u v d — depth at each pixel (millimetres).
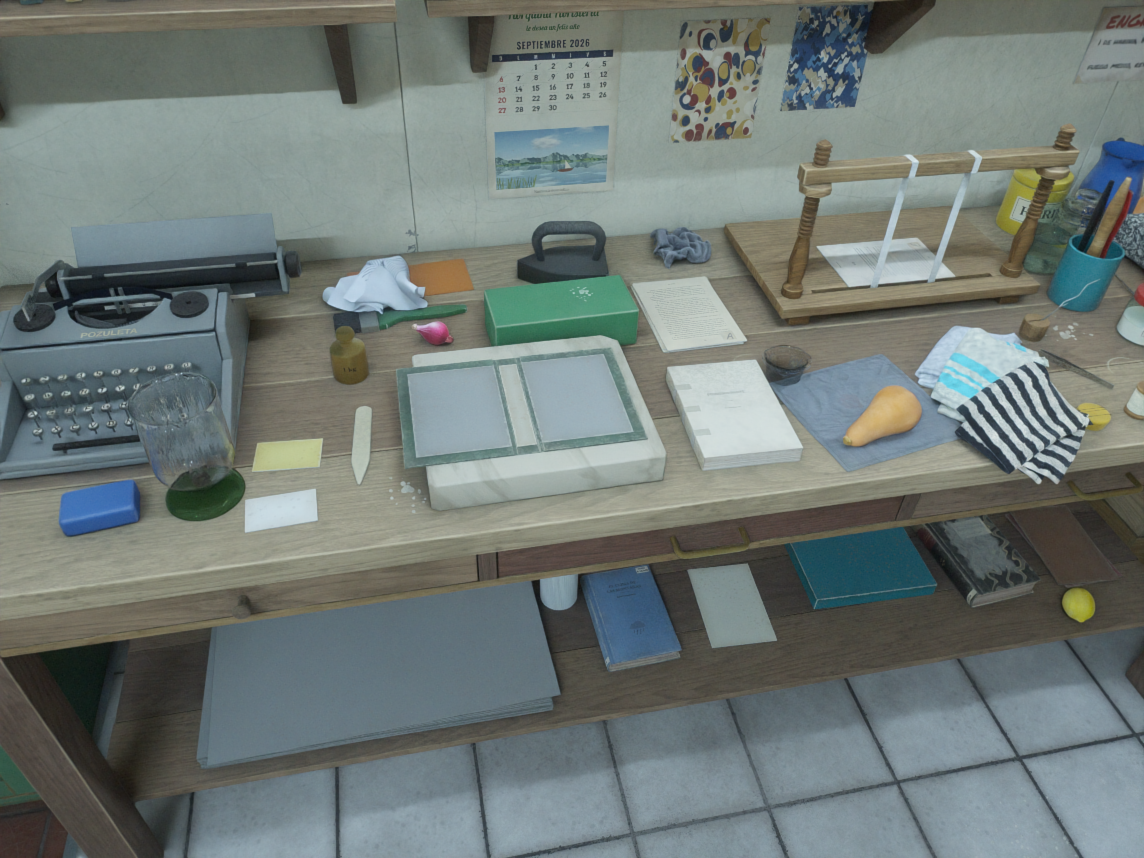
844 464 1214
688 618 1873
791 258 1415
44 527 1095
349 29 1351
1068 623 1887
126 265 1258
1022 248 1484
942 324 1479
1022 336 1454
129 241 1288
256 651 1741
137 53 1313
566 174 1577
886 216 1675
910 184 1741
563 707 1708
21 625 1121
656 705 1716
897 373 1373
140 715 1673
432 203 1564
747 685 1754
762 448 1200
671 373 1320
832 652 1818
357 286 1427
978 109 1662
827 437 1255
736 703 1956
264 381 1321
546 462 1137
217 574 1061
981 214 1779
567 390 1244
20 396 1215
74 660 1816
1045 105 1686
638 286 1535
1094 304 1508
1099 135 1756
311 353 1376
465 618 1812
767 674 1774
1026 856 1720
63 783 1354
